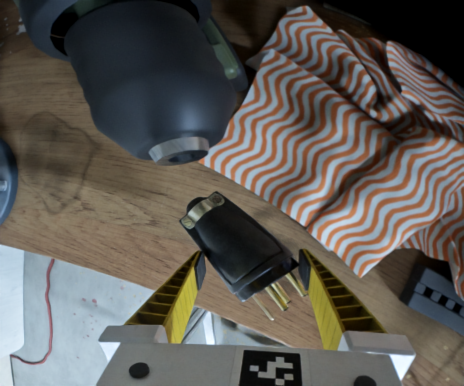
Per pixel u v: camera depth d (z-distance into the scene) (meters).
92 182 0.246
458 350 0.167
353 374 0.061
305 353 0.071
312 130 0.126
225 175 0.190
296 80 0.094
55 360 1.873
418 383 0.211
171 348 0.087
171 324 0.118
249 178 0.185
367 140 0.103
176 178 0.213
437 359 0.186
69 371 1.877
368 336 0.073
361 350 0.071
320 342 0.249
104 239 0.286
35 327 1.760
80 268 1.337
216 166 0.186
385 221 0.134
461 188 0.085
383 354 0.062
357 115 0.092
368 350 0.070
